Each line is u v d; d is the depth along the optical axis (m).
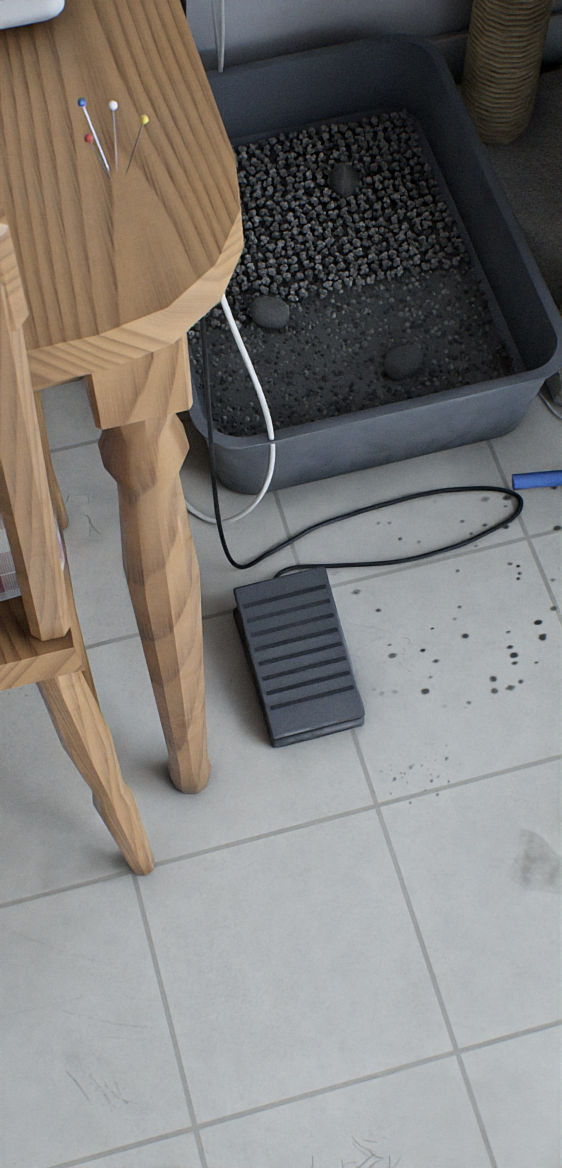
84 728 1.120
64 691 1.071
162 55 0.810
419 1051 1.311
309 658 1.431
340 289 1.632
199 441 1.596
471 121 1.623
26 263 0.747
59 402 1.619
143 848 1.332
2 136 0.785
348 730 1.447
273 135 1.731
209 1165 1.269
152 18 0.823
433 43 1.756
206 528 1.548
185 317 0.750
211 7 1.608
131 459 0.911
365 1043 1.314
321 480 1.574
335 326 1.612
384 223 1.667
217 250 0.750
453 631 1.494
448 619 1.500
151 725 1.450
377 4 1.698
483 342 1.602
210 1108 1.290
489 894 1.374
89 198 0.766
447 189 1.691
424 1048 1.312
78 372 0.743
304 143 1.720
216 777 1.426
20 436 0.706
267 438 1.441
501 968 1.343
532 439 1.596
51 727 1.449
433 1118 1.286
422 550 1.536
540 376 1.473
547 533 1.544
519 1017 1.324
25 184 0.770
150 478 0.921
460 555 1.533
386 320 1.615
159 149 0.780
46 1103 1.293
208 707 1.458
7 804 1.414
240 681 1.470
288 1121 1.285
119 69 0.806
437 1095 1.294
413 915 1.365
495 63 1.638
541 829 1.401
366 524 1.550
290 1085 1.299
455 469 1.579
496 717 1.452
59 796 1.418
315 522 1.551
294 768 1.430
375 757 1.434
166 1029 1.320
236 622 1.487
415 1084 1.299
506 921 1.362
